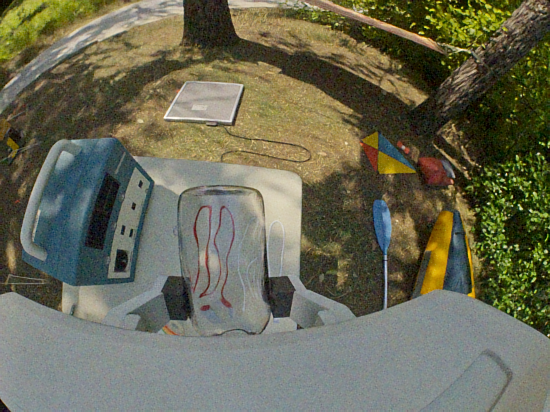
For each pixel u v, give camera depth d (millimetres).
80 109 1127
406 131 1808
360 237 1239
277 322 351
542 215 644
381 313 54
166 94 1347
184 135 1239
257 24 2223
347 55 2270
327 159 1395
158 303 63
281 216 437
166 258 355
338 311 65
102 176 209
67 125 1045
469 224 1582
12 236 598
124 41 1613
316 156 1390
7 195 648
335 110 1637
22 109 896
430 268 1014
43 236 148
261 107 1464
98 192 205
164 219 380
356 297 1092
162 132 1209
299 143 1400
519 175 968
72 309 241
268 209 436
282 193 456
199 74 1492
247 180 450
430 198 1527
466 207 1666
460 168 1902
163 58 1537
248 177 453
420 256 1293
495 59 638
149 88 1343
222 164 451
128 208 298
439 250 1026
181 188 411
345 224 1249
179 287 72
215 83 1438
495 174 1199
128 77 1356
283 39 2088
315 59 1979
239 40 1820
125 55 1497
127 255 298
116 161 237
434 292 64
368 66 2273
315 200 1257
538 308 483
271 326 351
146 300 57
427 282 983
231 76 1551
